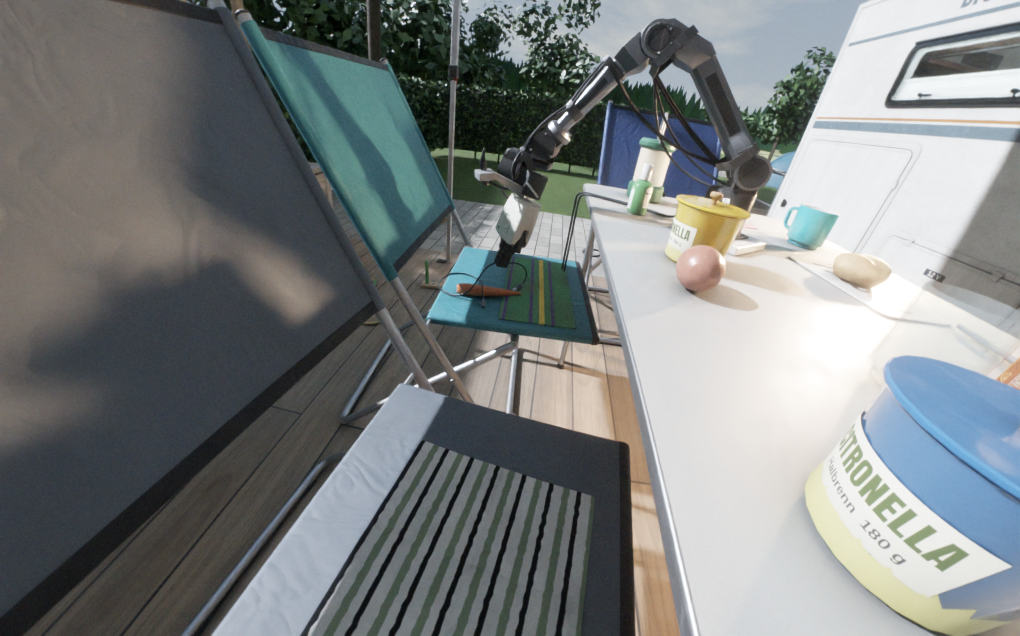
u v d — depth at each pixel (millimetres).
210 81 352
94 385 230
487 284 924
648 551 765
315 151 530
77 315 228
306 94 533
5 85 205
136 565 594
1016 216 1165
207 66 351
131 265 266
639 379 260
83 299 233
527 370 1298
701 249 386
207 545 651
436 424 510
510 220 749
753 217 941
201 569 613
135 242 271
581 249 2530
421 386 621
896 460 125
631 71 556
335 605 299
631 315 344
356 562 334
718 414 234
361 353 1265
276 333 384
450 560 349
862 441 145
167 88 310
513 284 934
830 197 2182
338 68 650
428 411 529
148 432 256
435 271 1935
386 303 1587
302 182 456
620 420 1127
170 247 296
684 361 286
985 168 1287
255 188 389
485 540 372
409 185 839
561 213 3379
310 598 301
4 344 191
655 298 385
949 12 1465
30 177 213
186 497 726
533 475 454
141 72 289
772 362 299
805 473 195
